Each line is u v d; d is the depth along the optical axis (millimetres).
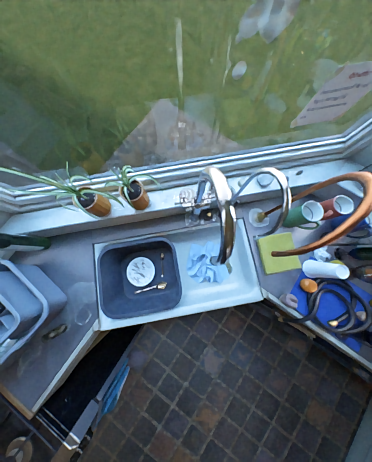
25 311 341
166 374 1244
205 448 1155
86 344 452
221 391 1219
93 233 481
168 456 1148
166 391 1221
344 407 1197
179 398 1213
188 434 1171
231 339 1285
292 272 457
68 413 457
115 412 1200
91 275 458
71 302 445
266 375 1238
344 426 1175
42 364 417
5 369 416
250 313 1320
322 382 1227
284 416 1188
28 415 393
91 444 1162
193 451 1152
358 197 418
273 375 1237
